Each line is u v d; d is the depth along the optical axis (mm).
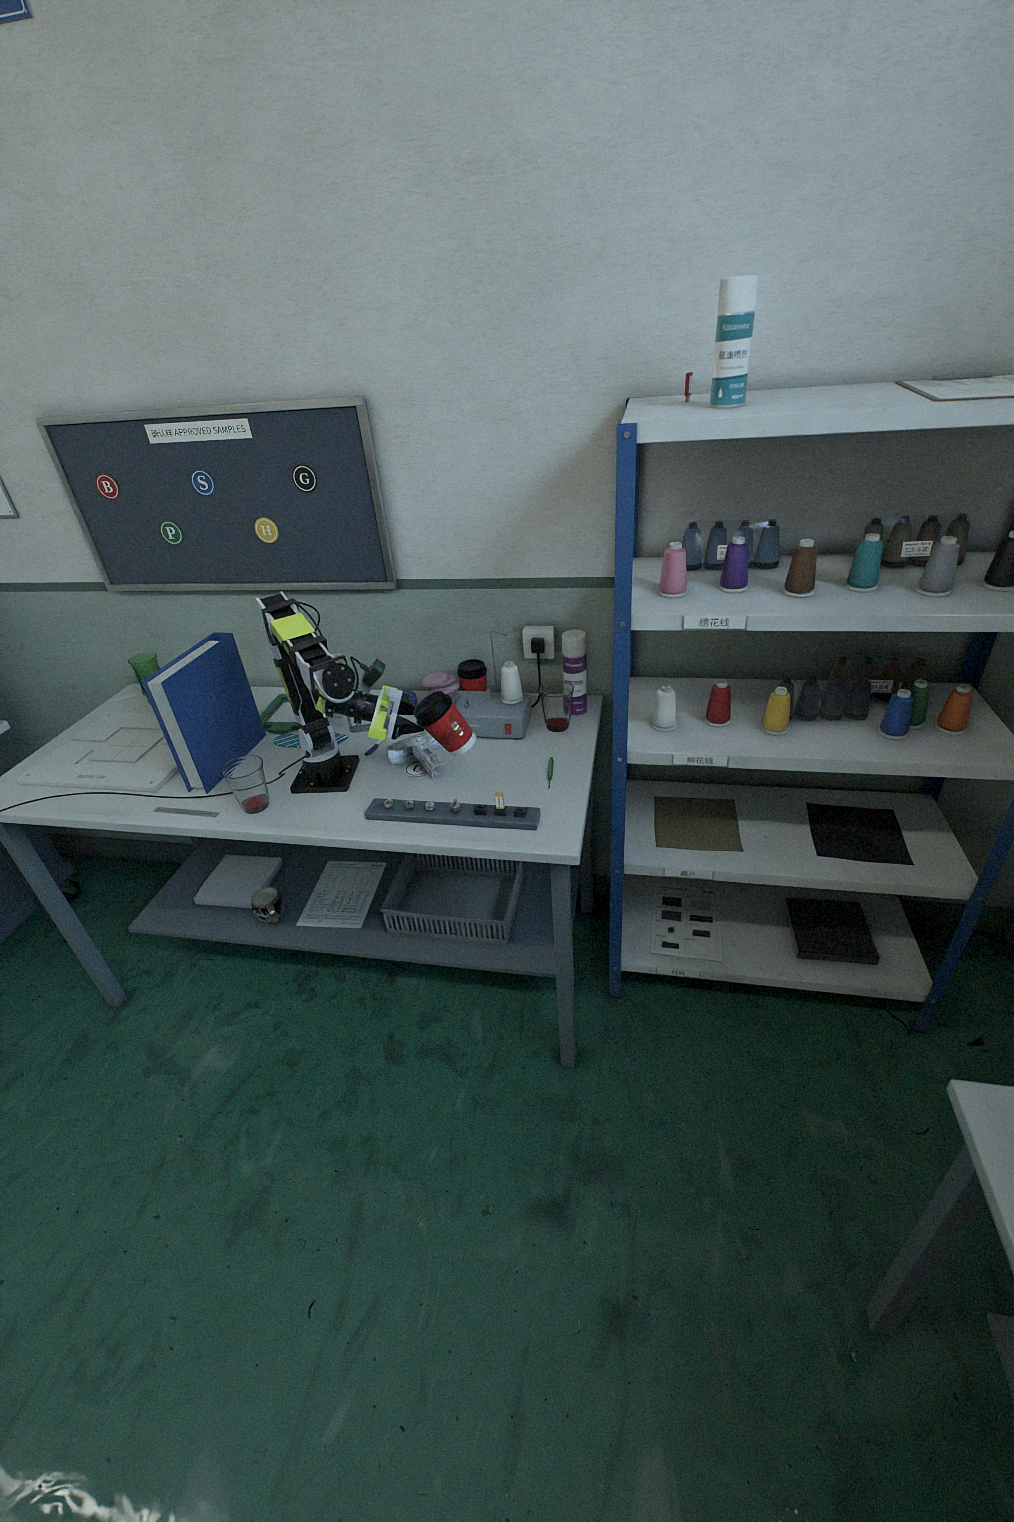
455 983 2150
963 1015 1926
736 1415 1273
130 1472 1270
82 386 1730
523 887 2211
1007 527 1516
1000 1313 1369
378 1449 1270
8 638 2253
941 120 1182
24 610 2174
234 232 1476
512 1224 1567
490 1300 1449
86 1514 1228
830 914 2029
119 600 2082
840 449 1491
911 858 1695
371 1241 1559
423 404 1600
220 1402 1343
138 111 1388
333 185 1396
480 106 1285
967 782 1889
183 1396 1355
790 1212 1546
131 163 1441
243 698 1773
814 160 1240
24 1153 1793
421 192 1375
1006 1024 1894
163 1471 1267
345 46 1273
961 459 1459
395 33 1250
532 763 1667
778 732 1563
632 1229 1540
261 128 1366
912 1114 1708
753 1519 1164
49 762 1813
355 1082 1892
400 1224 1584
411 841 1449
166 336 1623
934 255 1282
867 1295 1409
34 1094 1935
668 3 1165
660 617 1360
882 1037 1888
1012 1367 1155
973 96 1159
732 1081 1814
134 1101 1894
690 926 2070
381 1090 1866
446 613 1897
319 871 2351
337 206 1415
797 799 1926
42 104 1412
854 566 1371
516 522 1716
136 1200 1673
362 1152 1729
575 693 1803
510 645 1916
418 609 1907
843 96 1188
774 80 1193
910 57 1148
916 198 1243
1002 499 1487
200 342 1616
